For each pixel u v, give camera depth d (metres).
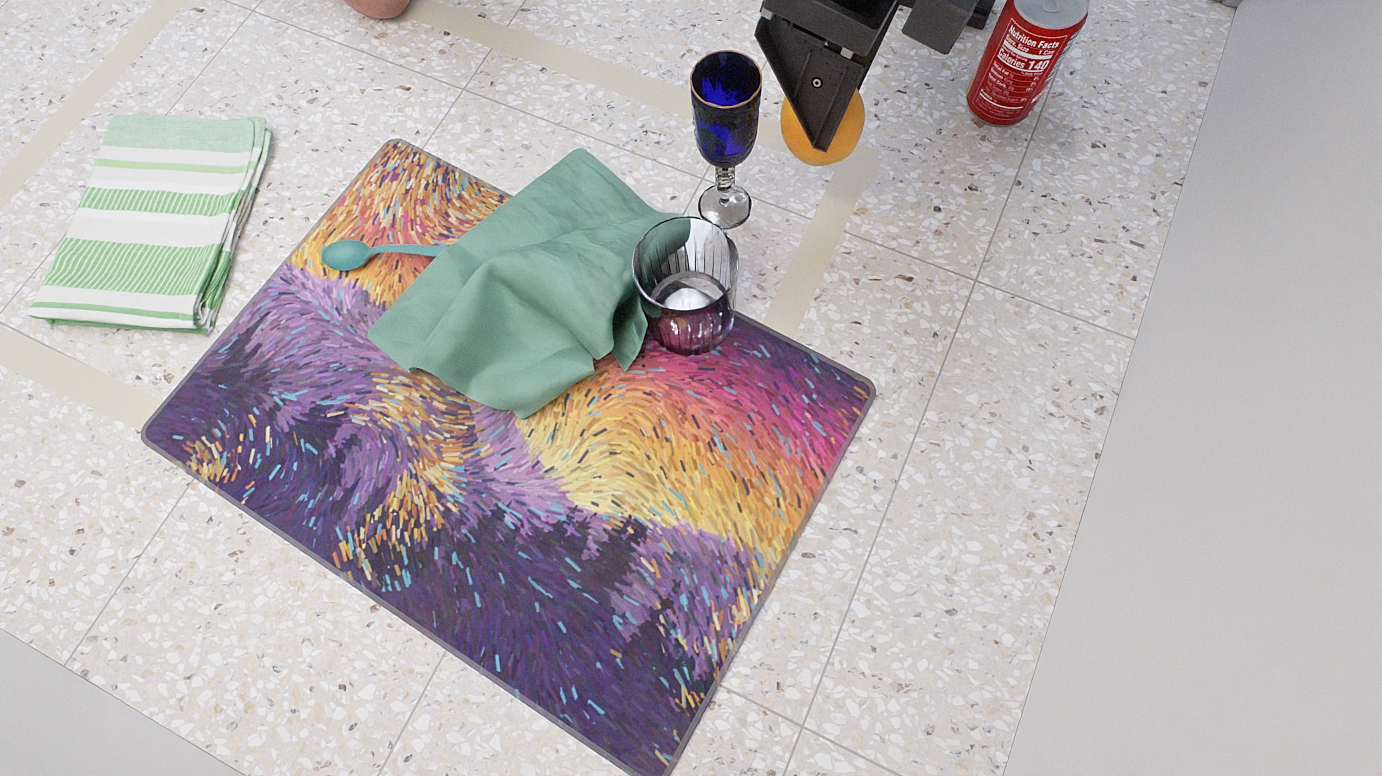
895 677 0.522
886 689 0.520
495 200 0.665
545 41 0.727
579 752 0.514
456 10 0.745
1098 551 0.502
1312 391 0.353
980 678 0.520
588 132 0.689
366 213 0.665
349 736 0.524
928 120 0.678
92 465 0.599
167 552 0.573
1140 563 0.441
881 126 0.678
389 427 0.597
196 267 0.633
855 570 0.547
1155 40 0.698
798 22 0.421
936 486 0.566
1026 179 0.653
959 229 0.639
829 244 0.639
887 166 0.663
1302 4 0.558
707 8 0.733
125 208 0.668
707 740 0.513
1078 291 0.615
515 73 0.716
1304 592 0.303
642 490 0.571
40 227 0.678
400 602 0.550
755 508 0.563
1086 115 0.673
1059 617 0.517
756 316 0.619
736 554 0.552
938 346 0.604
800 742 0.511
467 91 0.711
